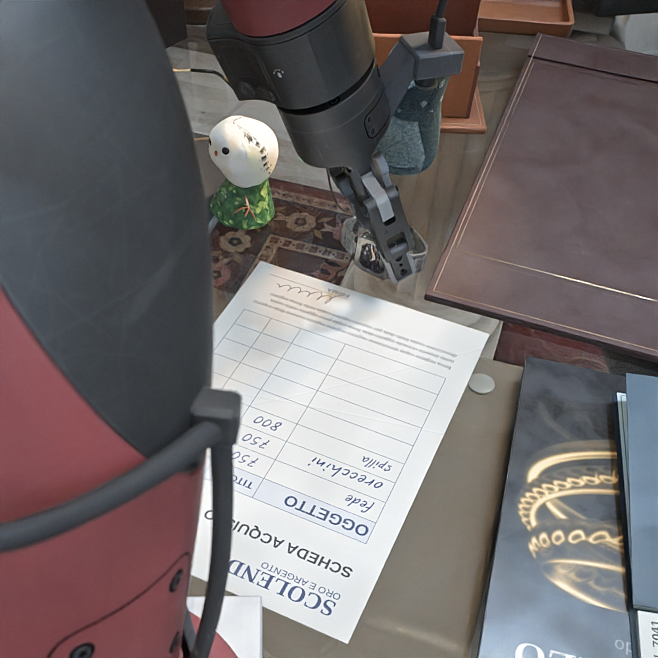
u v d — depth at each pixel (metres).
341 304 0.613
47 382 0.146
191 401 0.176
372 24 0.729
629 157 0.735
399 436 0.539
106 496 0.153
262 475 0.516
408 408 0.554
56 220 0.138
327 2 0.431
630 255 0.651
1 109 0.130
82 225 0.141
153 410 0.165
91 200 0.141
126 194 0.146
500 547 0.481
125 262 0.148
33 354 0.142
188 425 0.178
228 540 0.208
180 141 0.159
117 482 0.155
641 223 0.677
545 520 0.493
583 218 0.679
